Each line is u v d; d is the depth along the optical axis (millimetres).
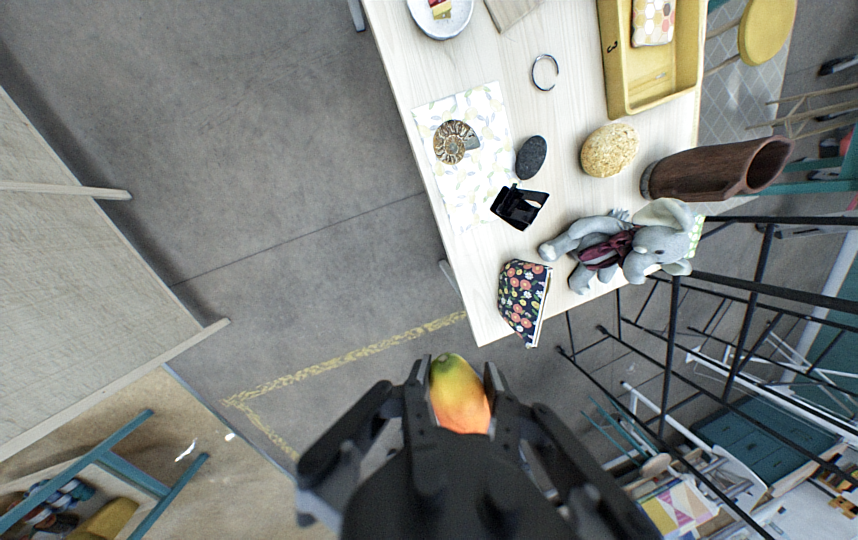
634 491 2431
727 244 1709
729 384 910
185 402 1289
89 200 761
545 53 354
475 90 355
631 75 387
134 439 1311
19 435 480
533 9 330
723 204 1548
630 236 360
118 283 770
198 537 1745
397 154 1058
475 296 489
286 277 1154
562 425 92
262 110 900
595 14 347
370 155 1038
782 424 2384
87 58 738
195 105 850
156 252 997
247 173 966
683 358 2151
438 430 87
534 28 339
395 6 300
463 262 457
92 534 1026
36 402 520
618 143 346
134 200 913
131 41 748
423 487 57
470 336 1509
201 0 749
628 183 466
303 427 1521
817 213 1821
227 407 1355
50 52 712
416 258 1253
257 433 1468
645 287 1681
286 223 1068
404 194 1127
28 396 512
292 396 1415
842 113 1362
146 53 767
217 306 1135
